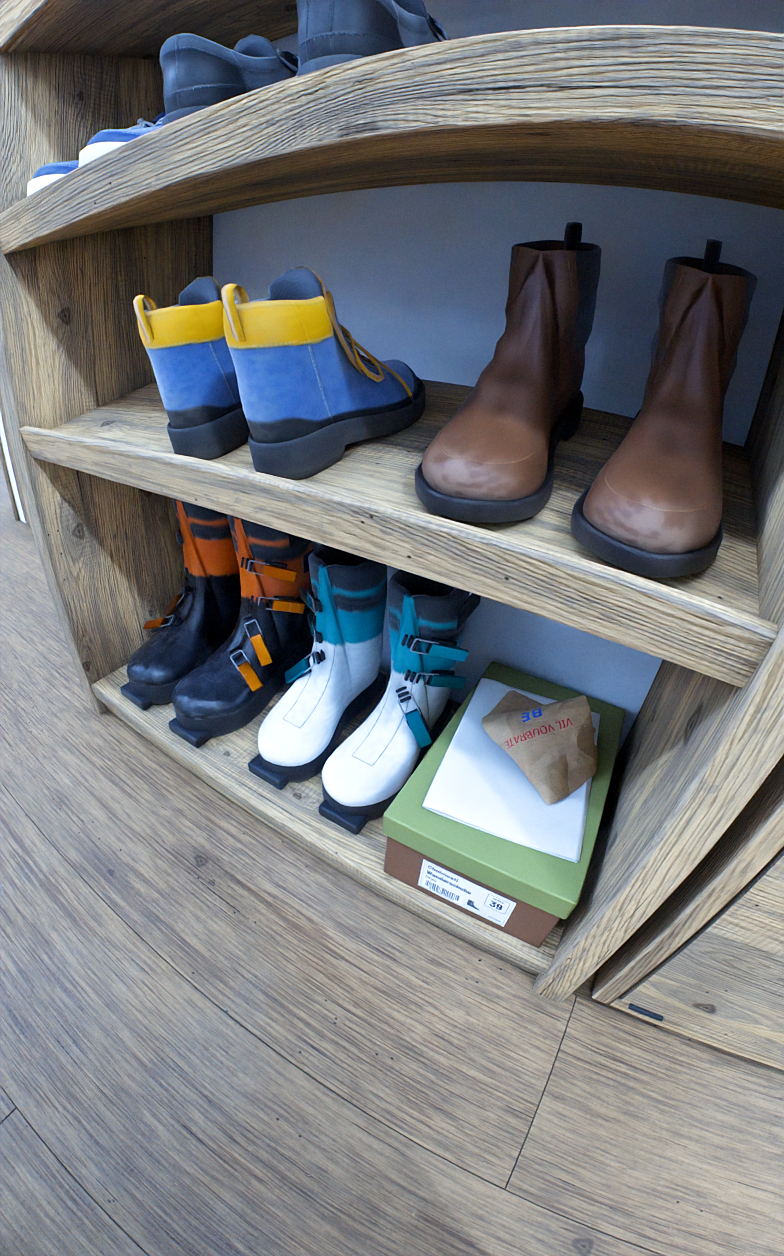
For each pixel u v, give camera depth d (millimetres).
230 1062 397
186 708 671
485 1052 432
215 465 373
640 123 153
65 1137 297
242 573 710
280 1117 359
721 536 291
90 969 448
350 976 497
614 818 511
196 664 787
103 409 604
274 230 607
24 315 472
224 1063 395
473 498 309
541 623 696
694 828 290
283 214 589
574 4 311
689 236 393
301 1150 335
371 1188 312
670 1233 266
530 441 329
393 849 515
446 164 316
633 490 272
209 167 256
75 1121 312
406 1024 455
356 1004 469
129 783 689
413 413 461
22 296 459
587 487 371
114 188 296
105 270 536
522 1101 388
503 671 714
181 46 224
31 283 461
